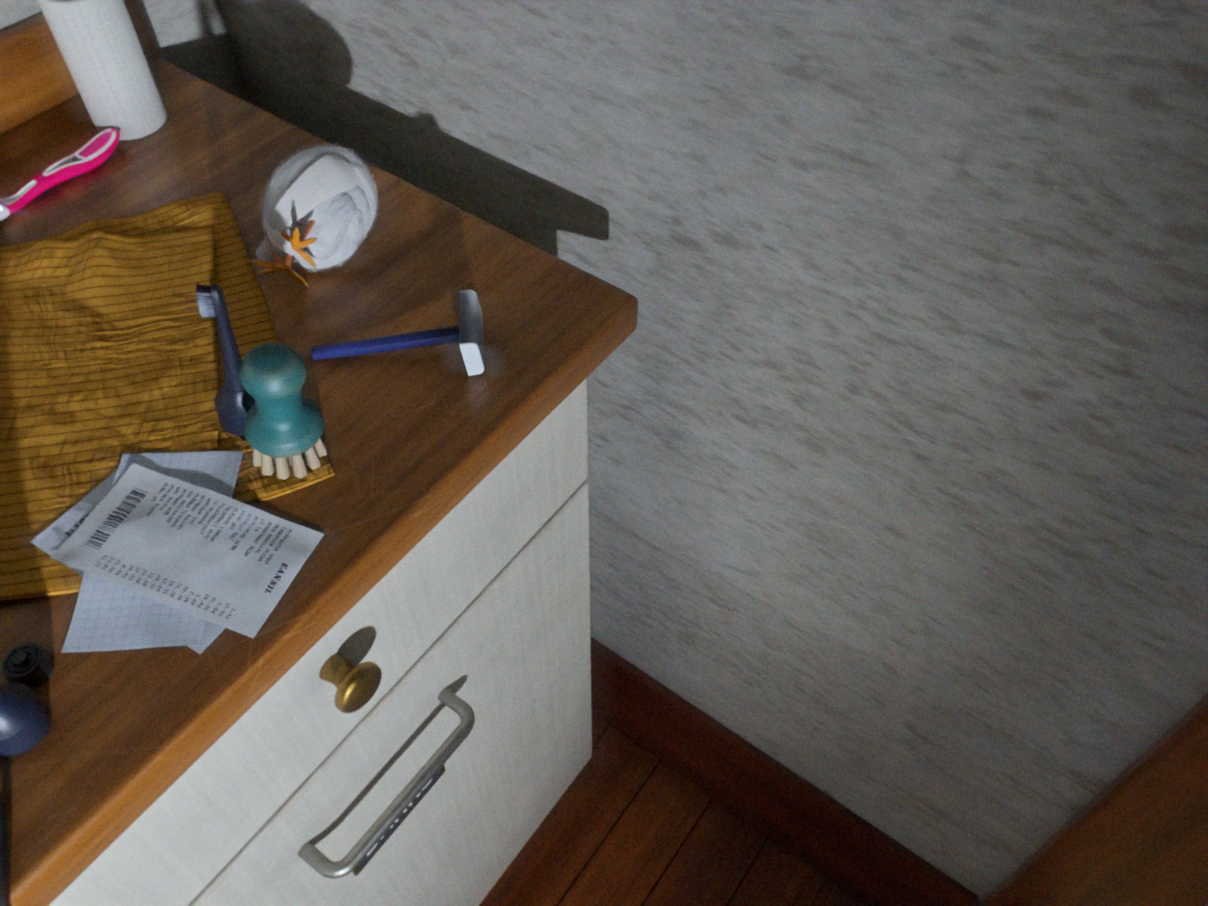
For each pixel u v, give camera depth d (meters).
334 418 0.569
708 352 0.756
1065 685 0.753
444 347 0.606
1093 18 0.447
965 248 0.562
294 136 0.742
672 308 0.749
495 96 0.717
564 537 0.813
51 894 0.428
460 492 0.560
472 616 0.735
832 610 0.880
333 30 0.782
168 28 0.824
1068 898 0.911
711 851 1.251
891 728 0.948
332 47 0.797
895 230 0.583
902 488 0.722
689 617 1.054
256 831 0.618
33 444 0.553
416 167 0.832
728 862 1.243
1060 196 0.509
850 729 0.998
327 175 0.608
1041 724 0.802
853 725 0.989
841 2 0.514
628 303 0.632
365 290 0.637
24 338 0.604
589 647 1.015
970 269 0.569
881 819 1.084
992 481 0.664
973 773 0.911
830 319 0.659
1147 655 0.681
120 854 0.511
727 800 1.268
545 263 0.655
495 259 0.657
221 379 0.587
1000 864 0.989
